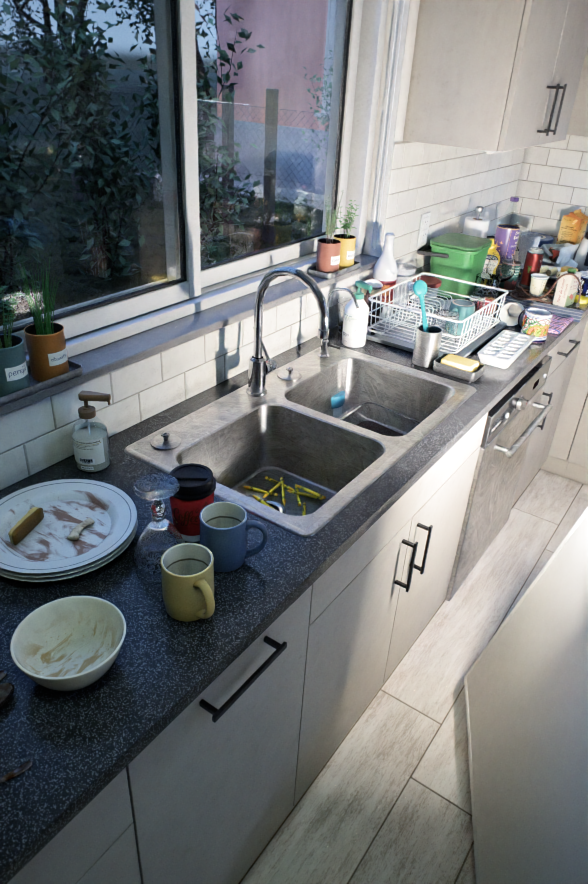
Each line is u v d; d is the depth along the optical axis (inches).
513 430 84.42
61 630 37.29
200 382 66.39
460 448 68.14
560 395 108.88
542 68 79.95
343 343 80.16
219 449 61.34
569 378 110.73
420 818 65.90
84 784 30.64
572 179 121.79
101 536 44.78
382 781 69.12
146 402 60.78
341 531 48.26
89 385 54.38
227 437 61.86
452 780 69.61
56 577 41.24
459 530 80.28
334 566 49.59
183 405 64.34
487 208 118.02
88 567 41.58
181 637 38.69
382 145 83.32
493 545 104.68
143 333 61.18
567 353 93.64
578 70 92.01
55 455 53.85
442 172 97.31
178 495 43.98
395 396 75.74
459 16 75.18
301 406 65.26
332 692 59.57
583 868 44.77
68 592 41.41
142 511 49.12
